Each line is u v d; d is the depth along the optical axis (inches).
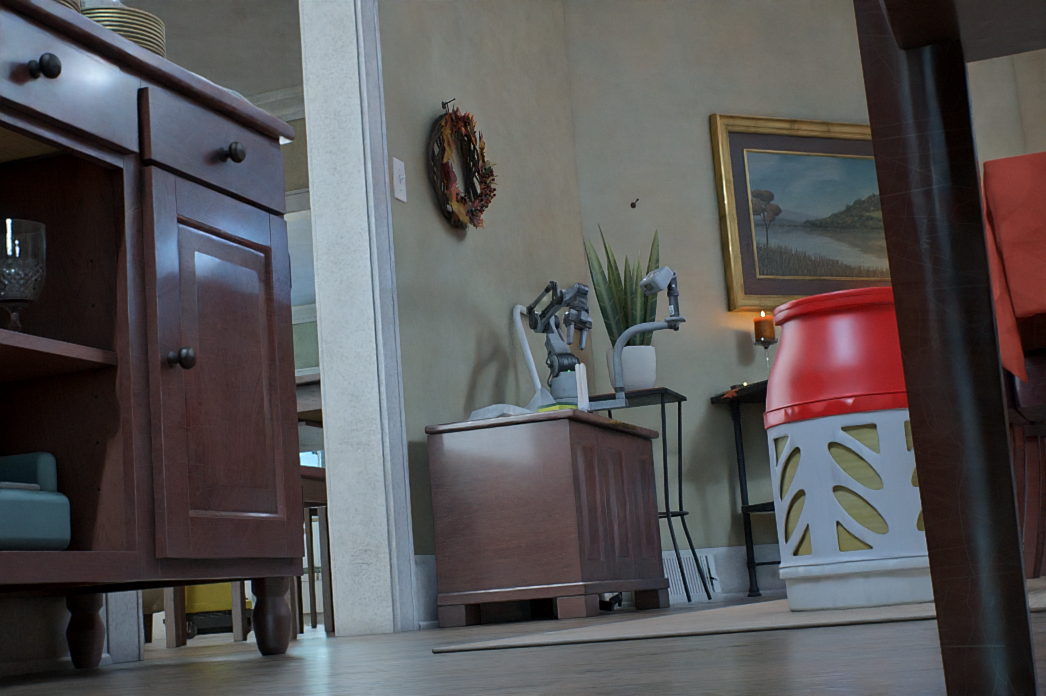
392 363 155.17
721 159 235.40
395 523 150.60
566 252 216.70
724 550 225.18
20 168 87.38
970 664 23.05
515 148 201.77
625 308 209.99
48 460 80.22
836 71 250.30
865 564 85.57
